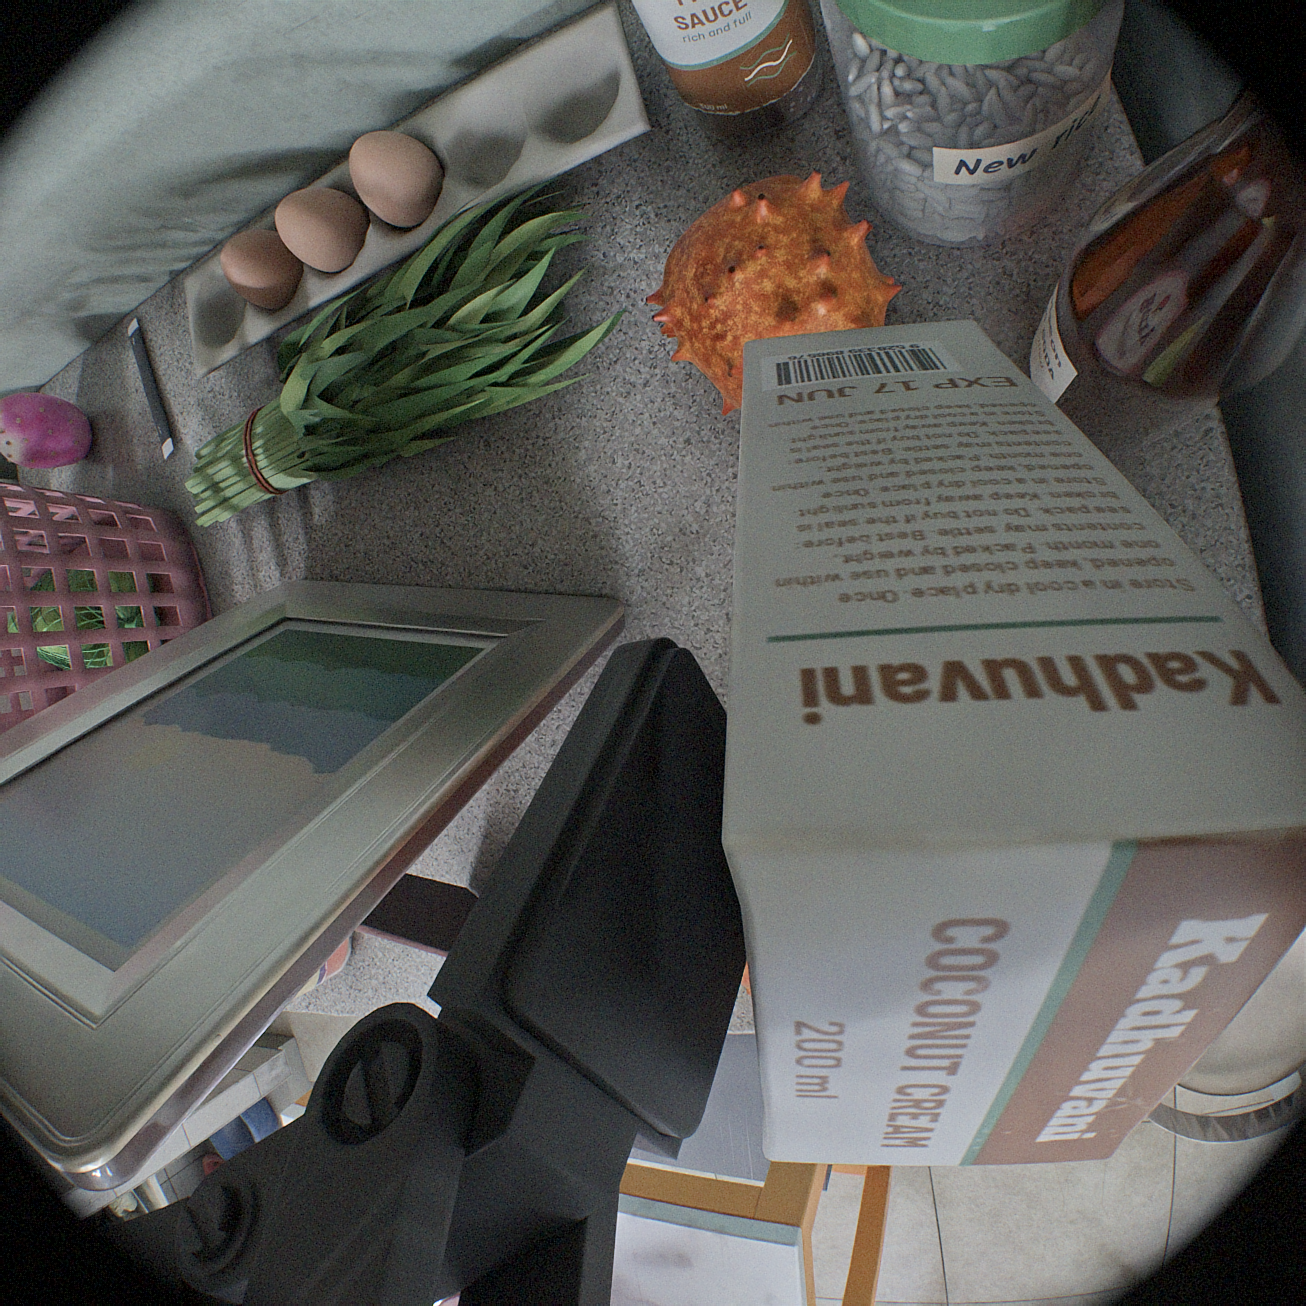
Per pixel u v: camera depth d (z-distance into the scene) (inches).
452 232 11.82
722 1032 2.65
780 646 2.10
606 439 13.13
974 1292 42.22
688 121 11.99
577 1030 2.00
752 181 11.68
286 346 14.17
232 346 15.31
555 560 13.76
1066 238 9.97
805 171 11.34
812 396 3.74
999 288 10.42
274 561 16.68
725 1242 16.36
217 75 11.78
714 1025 2.61
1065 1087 2.19
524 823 2.29
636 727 2.48
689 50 9.24
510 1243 2.03
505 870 2.16
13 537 13.27
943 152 7.90
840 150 11.09
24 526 13.59
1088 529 2.33
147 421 18.26
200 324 15.87
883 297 9.26
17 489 14.72
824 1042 2.12
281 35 11.38
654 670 2.71
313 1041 64.20
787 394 3.83
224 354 15.43
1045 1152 2.61
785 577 2.39
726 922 2.79
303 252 13.38
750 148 11.63
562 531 13.65
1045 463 2.76
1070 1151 2.60
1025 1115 2.37
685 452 12.57
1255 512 10.76
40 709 13.10
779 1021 2.06
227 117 12.95
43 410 17.51
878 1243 30.58
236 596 17.31
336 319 13.54
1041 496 2.55
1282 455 9.39
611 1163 2.13
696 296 9.35
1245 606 9.52
